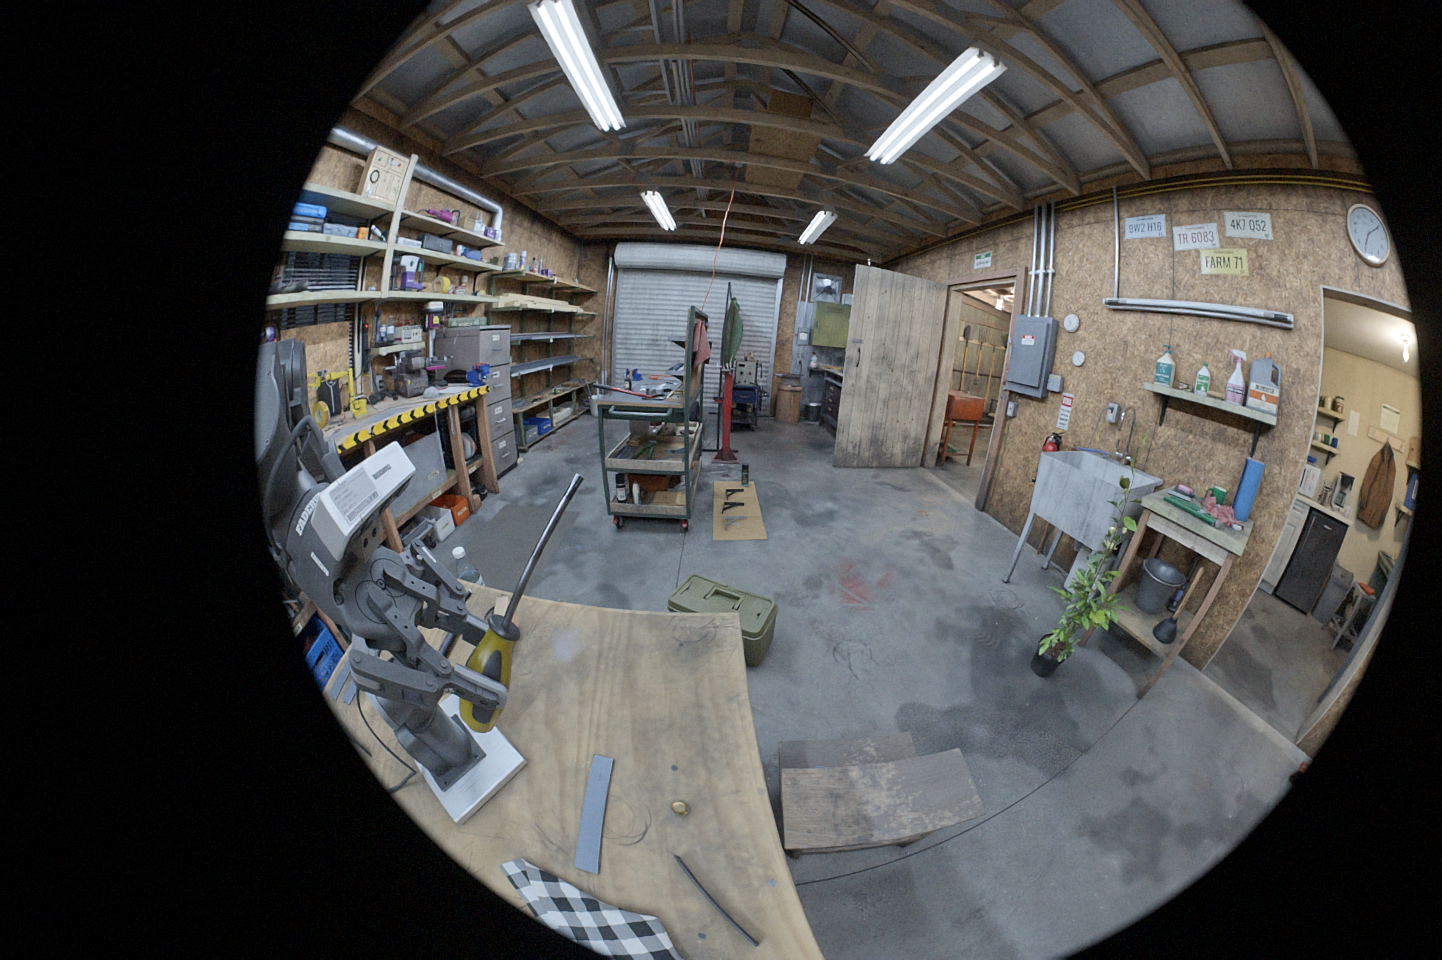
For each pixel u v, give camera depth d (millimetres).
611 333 4420
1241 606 685
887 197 3376
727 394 3142
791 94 1626
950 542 2274
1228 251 823
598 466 2648
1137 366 1512
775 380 5401
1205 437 1085
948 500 3001
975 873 295
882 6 953
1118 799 375
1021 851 330
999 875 264
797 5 934
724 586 1285
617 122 1294
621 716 266
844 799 367
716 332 4899
